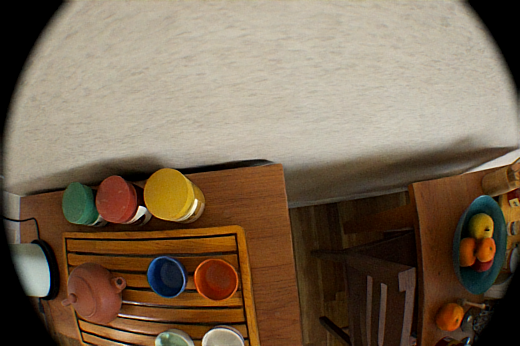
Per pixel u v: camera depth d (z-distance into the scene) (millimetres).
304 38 180
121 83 195
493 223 422
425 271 448
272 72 224
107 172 431
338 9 146
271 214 439
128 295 352
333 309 1104
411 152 542
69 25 104
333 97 279
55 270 382
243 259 370
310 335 1069
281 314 392
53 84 155
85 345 309
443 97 274
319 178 706
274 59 205
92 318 263
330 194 1041
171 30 150
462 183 500
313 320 1092
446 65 200
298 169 584
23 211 433
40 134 226
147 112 258
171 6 127
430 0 117
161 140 338
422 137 439
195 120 298
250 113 301
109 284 305
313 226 1216
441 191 495
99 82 182
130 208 346
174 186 343
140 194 386
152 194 340
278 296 401
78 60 143
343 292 1127
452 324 346
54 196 446
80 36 120
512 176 395
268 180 454
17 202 1235
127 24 130
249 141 388
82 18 105
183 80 216
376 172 722
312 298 1123
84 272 284
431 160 652
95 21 114
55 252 410
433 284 439
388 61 208
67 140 268
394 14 143
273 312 394
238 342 327
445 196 492
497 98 252
